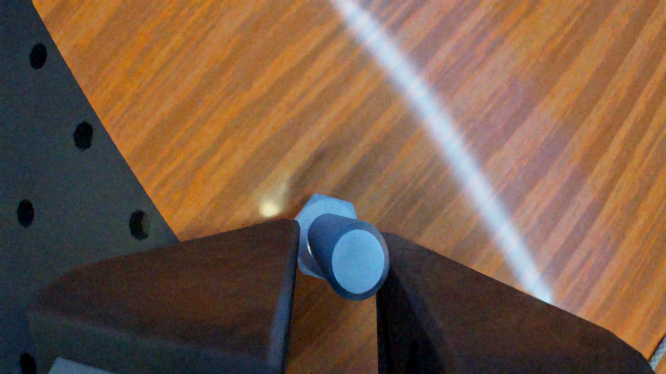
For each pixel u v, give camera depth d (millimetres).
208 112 117
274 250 75
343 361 120
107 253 114
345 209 115
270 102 119
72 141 113
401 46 123
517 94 127
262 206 118
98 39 114
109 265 54
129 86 115
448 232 124
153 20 116
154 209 116
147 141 115
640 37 134
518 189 127
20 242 111
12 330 110
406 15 124
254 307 50
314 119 120
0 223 110
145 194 116
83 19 113
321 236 81
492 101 126
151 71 115
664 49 136
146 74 115
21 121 111
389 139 123
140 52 115
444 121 124
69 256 113
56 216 112
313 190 120
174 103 116
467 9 126
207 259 64
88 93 113
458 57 125
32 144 112
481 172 125
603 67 132
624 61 133
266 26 119
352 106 122
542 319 57
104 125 114
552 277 128
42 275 111
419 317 57
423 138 124
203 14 117
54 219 112
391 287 78
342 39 122
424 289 65
